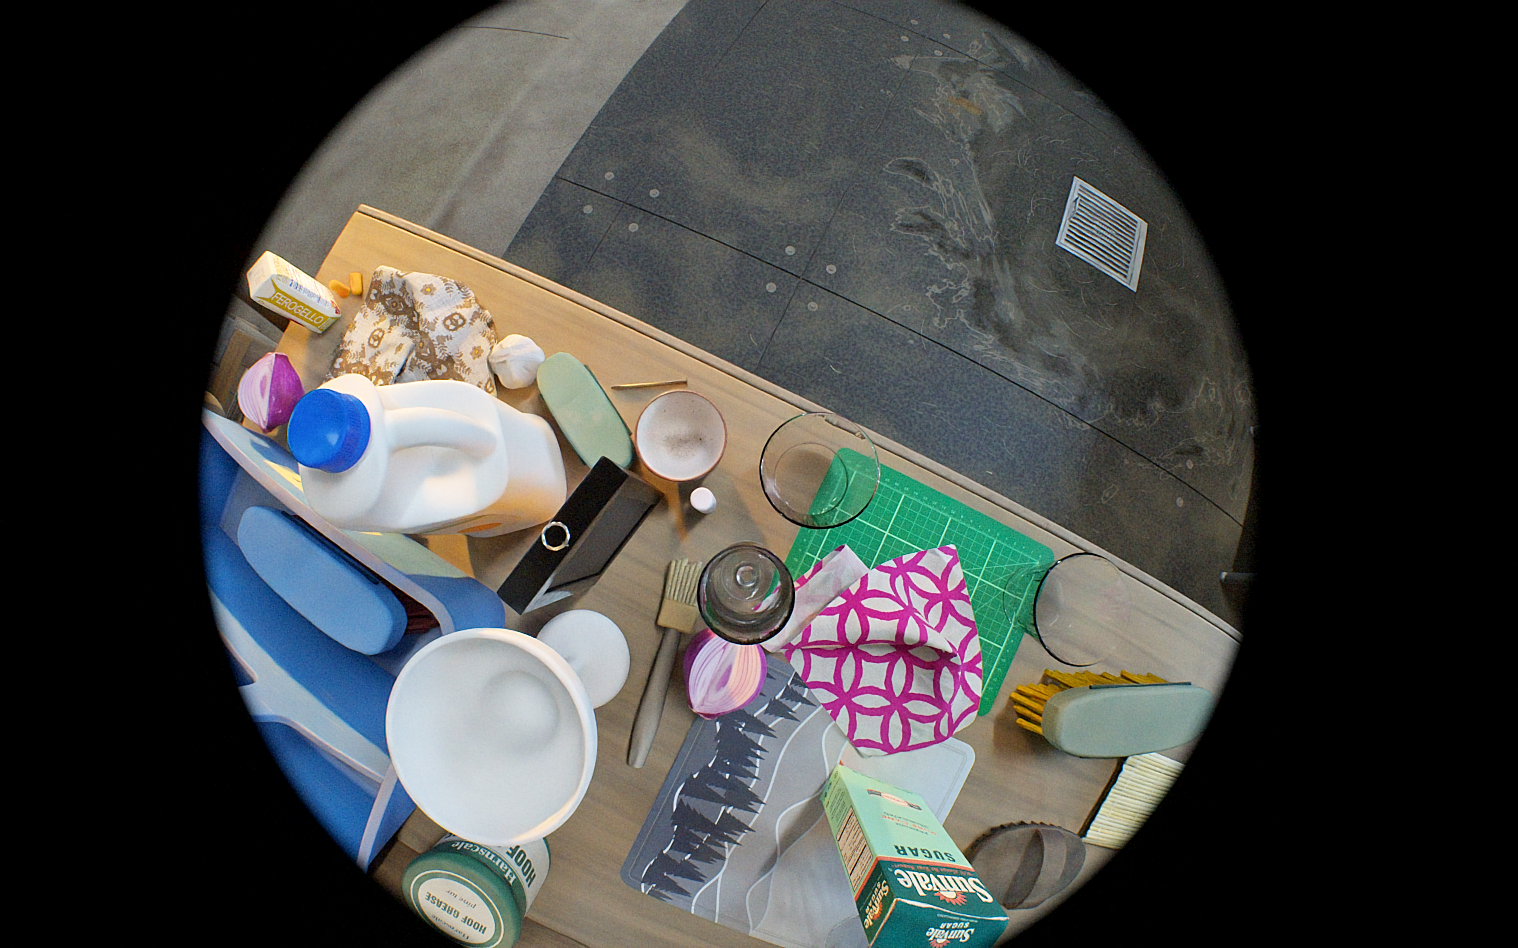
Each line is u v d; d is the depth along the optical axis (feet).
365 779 1.320
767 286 4.563
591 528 0.940
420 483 0.945
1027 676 1.374
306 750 1.283
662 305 4.547
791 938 1.285
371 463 0.757
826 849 1.318
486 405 1.045
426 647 0.803
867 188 4.685
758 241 4.617
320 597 1.143
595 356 1.476
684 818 1.329
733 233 4.626
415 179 4.756
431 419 0.822
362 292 1.504
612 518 1.071
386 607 1.153
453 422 0.863
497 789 0.874
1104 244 4.641
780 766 1.346
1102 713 1.128
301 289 1.291
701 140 4.744
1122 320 4.550
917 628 1.232
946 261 4.601
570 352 1.478
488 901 0.993
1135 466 4.389
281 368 1.317
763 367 4.483
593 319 1.489
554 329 1.486
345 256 1.520
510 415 1.135
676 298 4.554
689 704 1.228
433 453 1.003
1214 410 4.455
